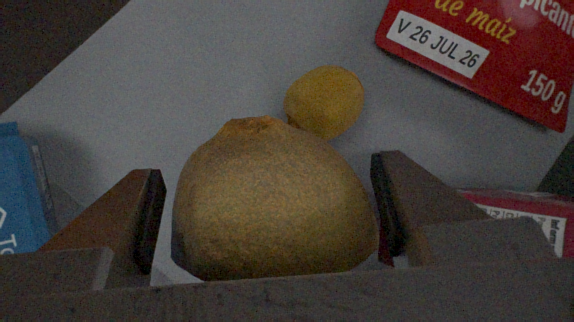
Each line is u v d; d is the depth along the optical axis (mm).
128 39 291
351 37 357
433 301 64
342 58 354
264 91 329
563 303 63
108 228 99
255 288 67
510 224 87
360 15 359
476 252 82
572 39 391
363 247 113
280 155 110
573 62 398
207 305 66
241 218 105
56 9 278
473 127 409
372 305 64
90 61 283
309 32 342
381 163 118
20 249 220
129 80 292
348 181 114
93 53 283
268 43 329
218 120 316
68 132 279
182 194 119
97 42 284
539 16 368
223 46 316
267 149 111
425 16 337
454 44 350
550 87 392
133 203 107
